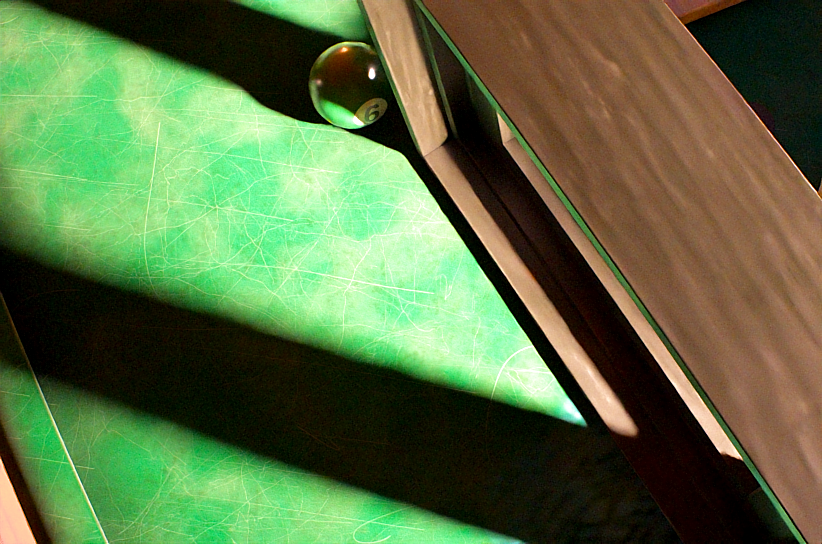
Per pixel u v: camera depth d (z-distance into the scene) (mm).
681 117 329
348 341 683
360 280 692
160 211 725
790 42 692
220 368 691
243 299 700
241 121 733
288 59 740
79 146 747
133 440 687
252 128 731
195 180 727
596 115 333
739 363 308
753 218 318
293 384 681
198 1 764
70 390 702
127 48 762
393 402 669
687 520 615
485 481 649
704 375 308
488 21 347
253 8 755
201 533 665
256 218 713
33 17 783
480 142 688
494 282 680
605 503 635
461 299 680
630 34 339
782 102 683
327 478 663
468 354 670
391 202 703
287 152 722
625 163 328
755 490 572
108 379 700
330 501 659
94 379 701
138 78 754
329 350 684
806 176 668
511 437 654
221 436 679
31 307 721
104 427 692
